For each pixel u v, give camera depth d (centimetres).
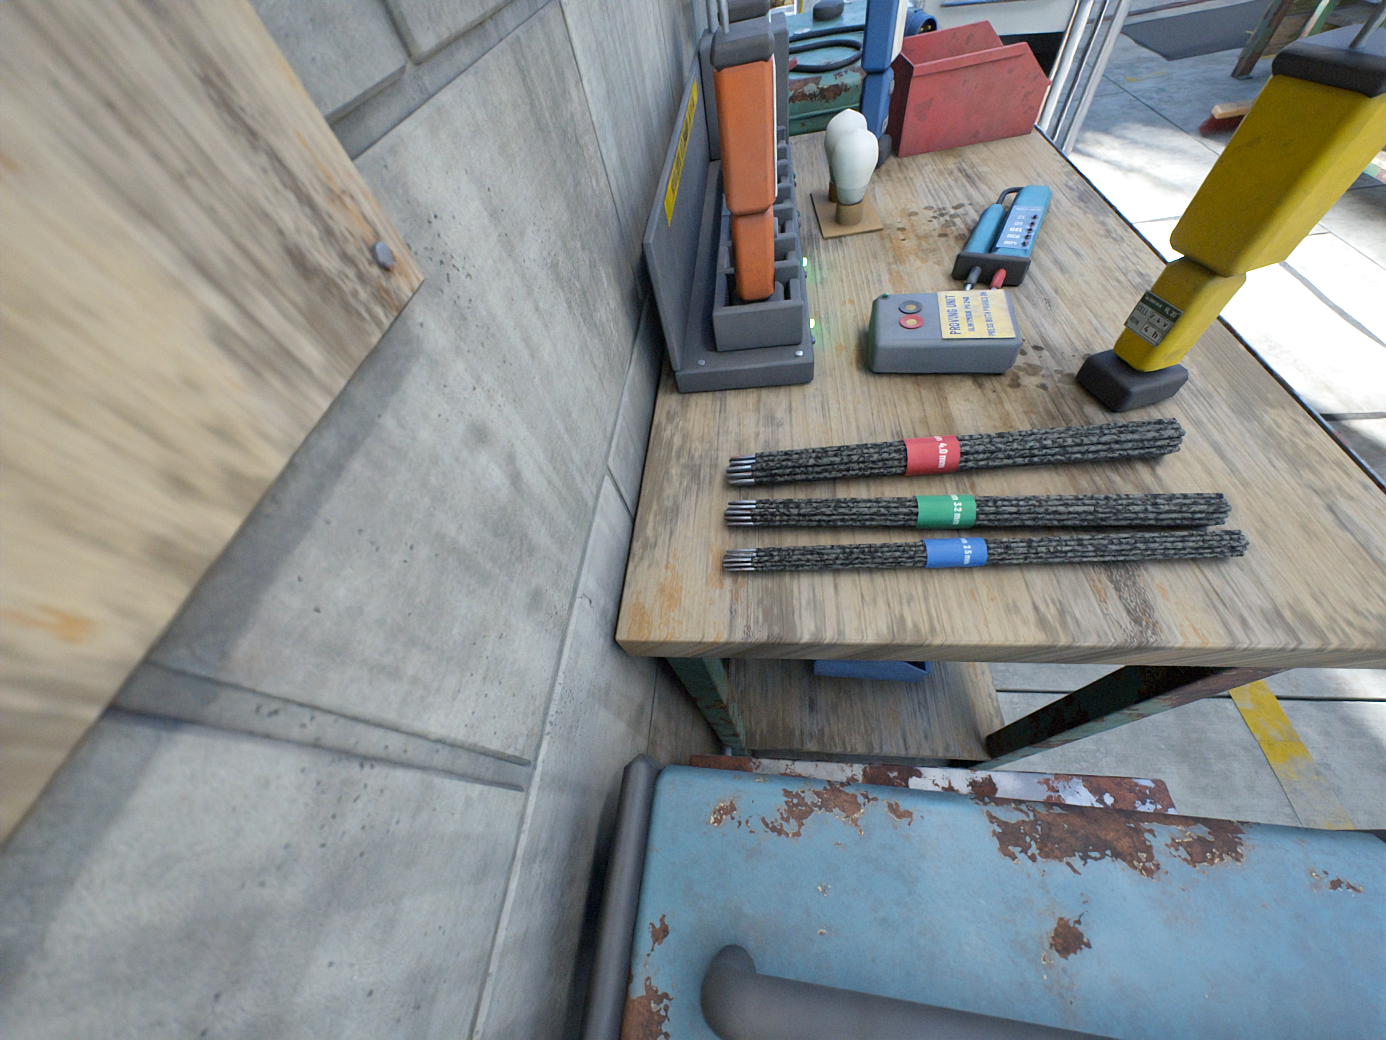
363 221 13.7
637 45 50.1
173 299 9.3
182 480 9.3
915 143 73.2
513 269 24.4
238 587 11.5
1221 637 29.1
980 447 37.0
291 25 13.2
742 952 22.2
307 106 12.1
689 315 53.6
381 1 17.0
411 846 16.5
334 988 13.5
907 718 85.9
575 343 31.9
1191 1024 19.5
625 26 45.9
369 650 15.2
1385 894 20.6
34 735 7.4
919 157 73.7
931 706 86.4
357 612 14.8
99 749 9.0
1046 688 105.0
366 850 14.7
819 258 61.6
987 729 82.9
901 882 23.5
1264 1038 19.0
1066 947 21.3
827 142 63.2
